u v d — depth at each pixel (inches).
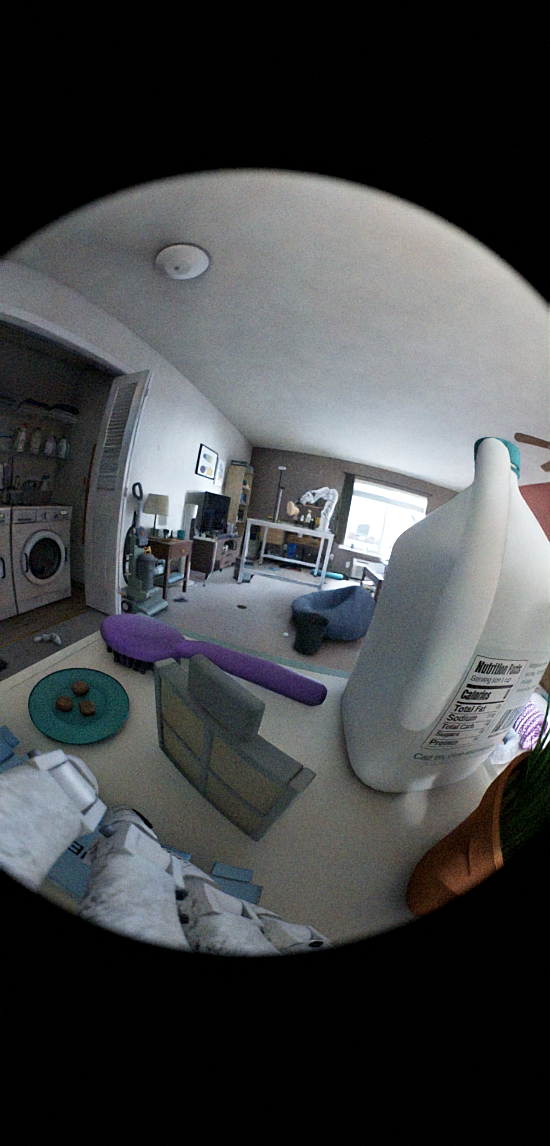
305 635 70.11
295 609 89.51
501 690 2.94
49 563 69.78
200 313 45.07
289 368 73.27
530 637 2.66
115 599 69.10
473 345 25.62
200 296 37.31
